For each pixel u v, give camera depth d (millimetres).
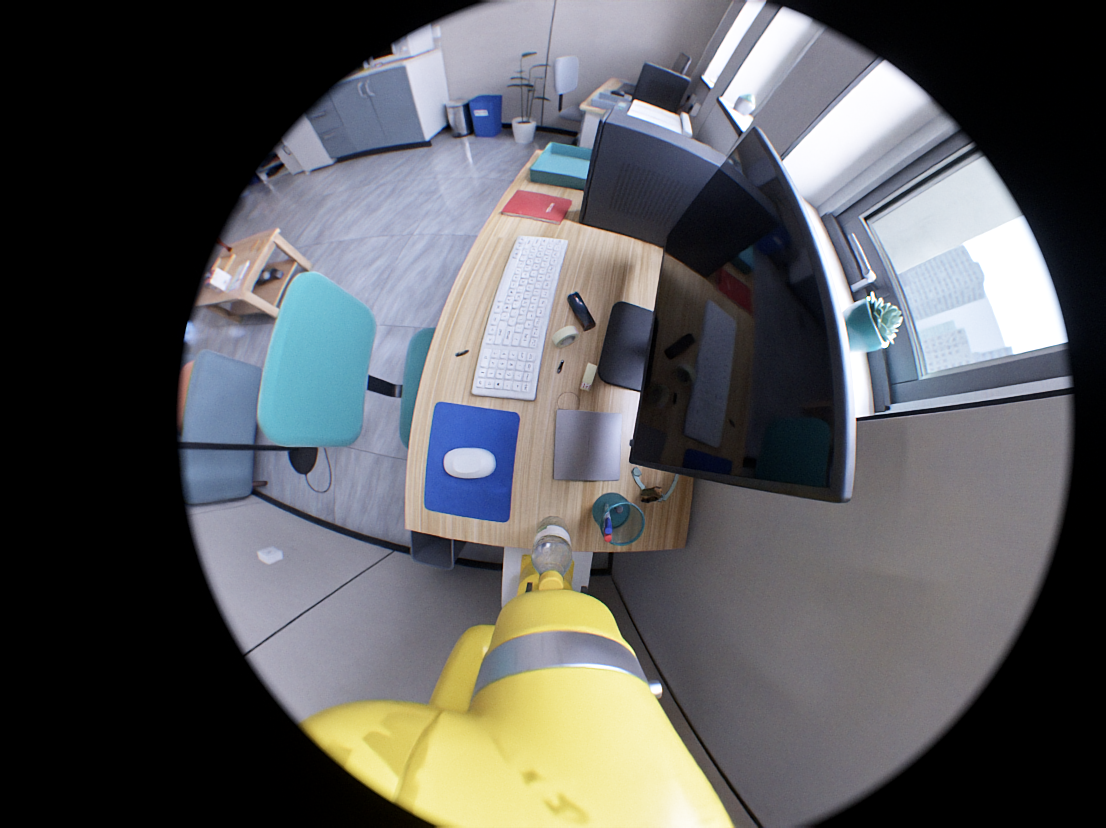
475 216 1104
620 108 501
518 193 464
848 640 143
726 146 465
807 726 115
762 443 149
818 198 343
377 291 888
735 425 179
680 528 519
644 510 498
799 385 128
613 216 488
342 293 302
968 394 139
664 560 626
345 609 332
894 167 149
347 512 752
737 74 316
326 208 645
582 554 516
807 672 166
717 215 251
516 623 86
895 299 257
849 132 152
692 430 234
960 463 93
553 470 439
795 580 248
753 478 150
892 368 279
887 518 157
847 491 91
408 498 354
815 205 366
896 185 172
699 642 389
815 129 184
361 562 583
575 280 502
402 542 852
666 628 525
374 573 568
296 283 173
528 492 432
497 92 792
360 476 810
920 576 103
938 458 116
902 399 261
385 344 908
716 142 520
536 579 411
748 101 372
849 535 196
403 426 577
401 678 244
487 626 245
